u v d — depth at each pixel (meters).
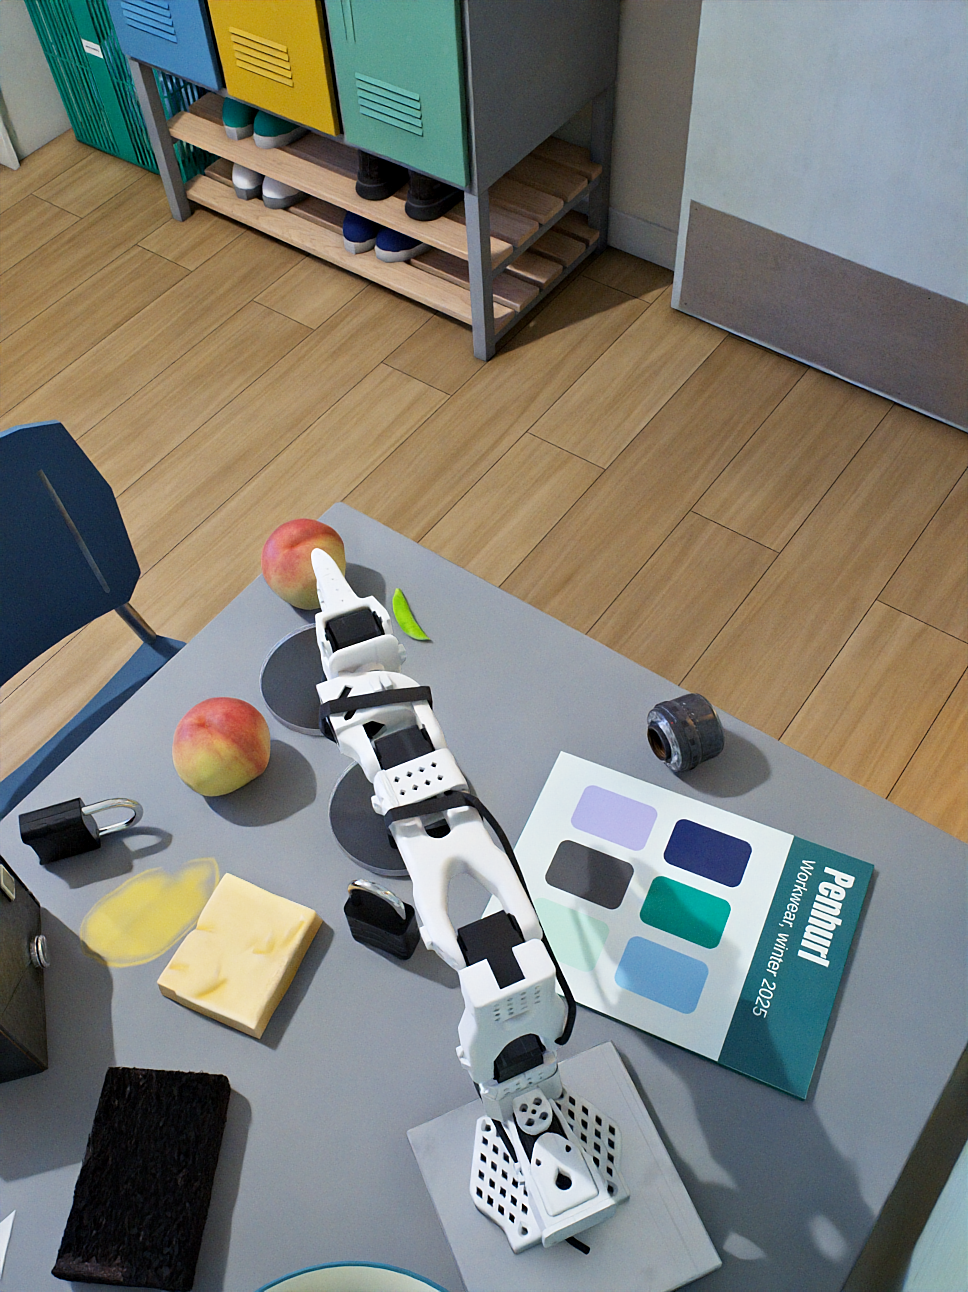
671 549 2.139
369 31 2.012
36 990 0.934
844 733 1.901
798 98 2.011
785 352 2.395
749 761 1.040
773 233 2.222
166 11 2.292
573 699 1.087
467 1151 0.852
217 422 2.394
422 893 0.706
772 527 2.156
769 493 2.204
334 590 0.812
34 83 2.913
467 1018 0.710
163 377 2.481
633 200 2.541
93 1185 0.843
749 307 2.375
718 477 2.234
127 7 2.351
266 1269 0.830
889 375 2.273
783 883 0.967
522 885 0.731
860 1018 0.907
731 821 1.001
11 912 0.919
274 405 2.414
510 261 2.351
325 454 2.326
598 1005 0.918
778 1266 0.813
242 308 2.597
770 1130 0.864
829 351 2.324
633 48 2.292
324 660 0.806
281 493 2.272
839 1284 0.805
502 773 1.047
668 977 0.927
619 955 0.940
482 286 2.304
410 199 2.364
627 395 2.374
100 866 1.016
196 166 2.918
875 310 2.196
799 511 2.175
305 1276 0.772
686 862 0.982
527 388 2.402
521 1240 0.801
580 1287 0.799
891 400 2.325
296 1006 0.936
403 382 2.432
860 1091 0.876
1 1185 0.871
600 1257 0.808
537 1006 0.696
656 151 2.420
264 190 2.677
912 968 0.927
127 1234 0.820
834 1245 0.819
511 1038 0.721
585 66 2.231
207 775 1.001
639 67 2.312
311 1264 0.830
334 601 0.807
